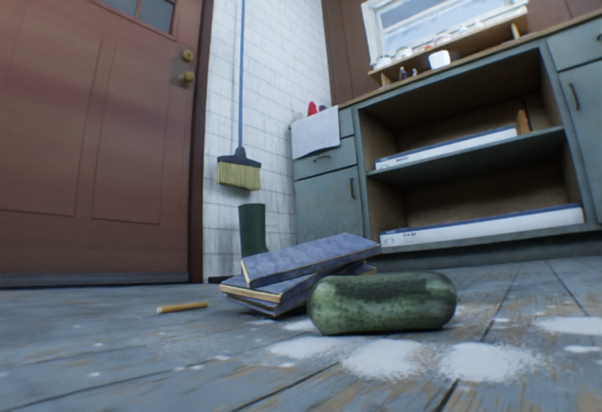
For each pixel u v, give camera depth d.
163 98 1.303
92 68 1.068
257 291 0.393
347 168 1.620
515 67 1.287
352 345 0.247
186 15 1.472
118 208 1.078
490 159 1.380
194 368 0.199
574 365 0.144
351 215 1.542
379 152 1.780
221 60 1.612
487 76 1.370
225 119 1.568
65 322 0.346
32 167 0.870
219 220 1.432
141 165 1.179
